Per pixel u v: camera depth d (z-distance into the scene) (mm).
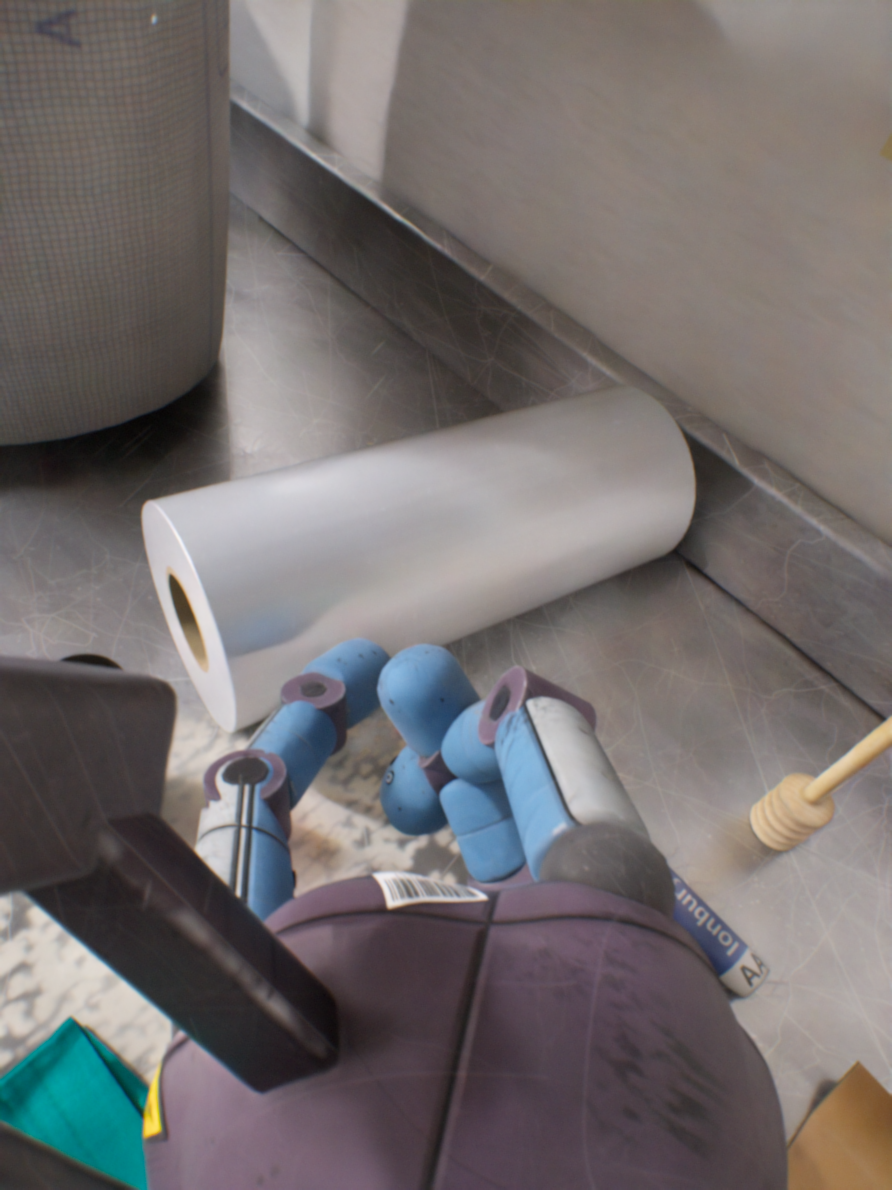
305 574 231
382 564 243
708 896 272
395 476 256
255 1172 81
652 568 371
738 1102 90
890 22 249
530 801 123
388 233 426
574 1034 85
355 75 422
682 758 306
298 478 249
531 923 95
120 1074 205
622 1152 81
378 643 252
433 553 252
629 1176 80
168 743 74
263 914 134
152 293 304
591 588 355
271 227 501
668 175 323
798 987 258
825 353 310
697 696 327
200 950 73
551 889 100
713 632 353
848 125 270
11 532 310
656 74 308
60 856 62
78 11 223
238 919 77
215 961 73
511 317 389
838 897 282
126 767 68
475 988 88
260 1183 80
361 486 250
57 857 62
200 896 73
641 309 360
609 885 102
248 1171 81
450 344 430
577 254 372
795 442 335
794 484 333
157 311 312
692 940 101
